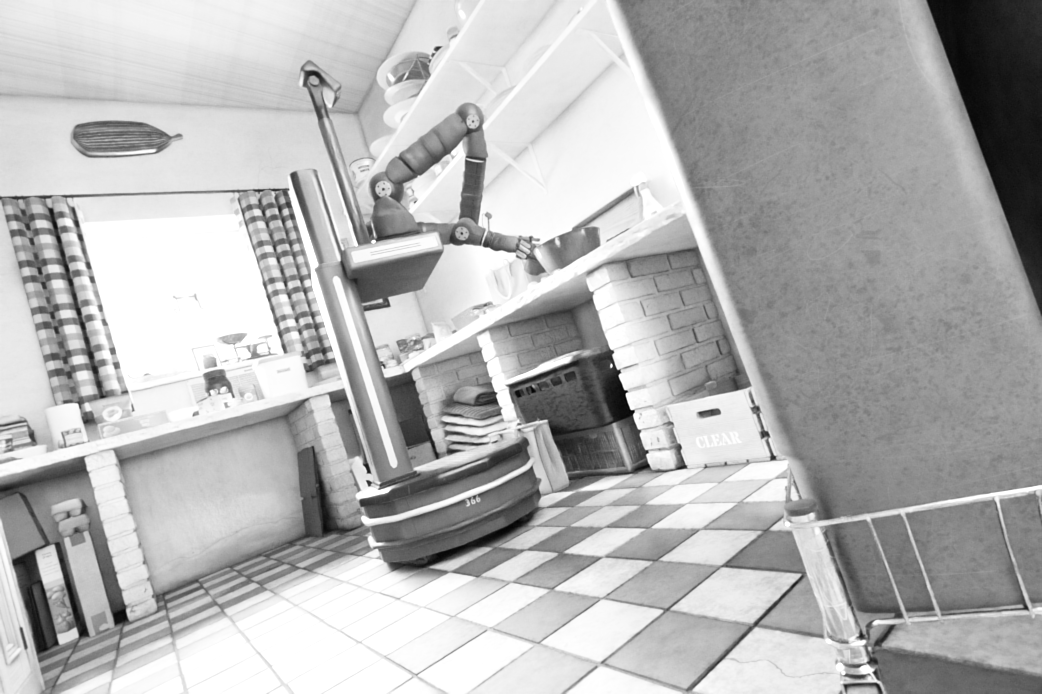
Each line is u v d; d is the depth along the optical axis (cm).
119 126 318.9
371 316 380.4
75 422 255.4
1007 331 41.3
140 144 322.7
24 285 270.0
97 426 261.8
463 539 159.1
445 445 305.9
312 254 179.6
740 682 63.3
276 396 275.0
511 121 245.8
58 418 251.4
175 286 339.5
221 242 360.7
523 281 264.0
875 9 42.4
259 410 272.1
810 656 63.8
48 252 276.4
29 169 292.0
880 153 43.1
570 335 272.3
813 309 46.4
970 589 43.8
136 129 323.4
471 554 158.5
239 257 364.8
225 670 127.9
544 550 139.3
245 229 334.2
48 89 299.4
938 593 44.8
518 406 234.7
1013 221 58.5
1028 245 57.1
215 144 349.3
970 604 44.1
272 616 163.0
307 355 345.7
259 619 164.3
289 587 195.5
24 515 228.4
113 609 268.5
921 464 44.2
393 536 163.9
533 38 256.9
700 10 47.5
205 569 293.0
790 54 44.8
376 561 190.8
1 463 218.7
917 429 44.1
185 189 332.9
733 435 160.0
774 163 46.3
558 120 256.0
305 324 339.6
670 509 138.7
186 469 299.0
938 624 62.0
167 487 292.3
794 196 45.9
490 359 249.7
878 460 45.6
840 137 44.0
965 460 43.0
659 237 171.7
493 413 275.4
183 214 328.9
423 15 320.5
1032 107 46.8
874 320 44.5
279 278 337.5
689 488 152.1
